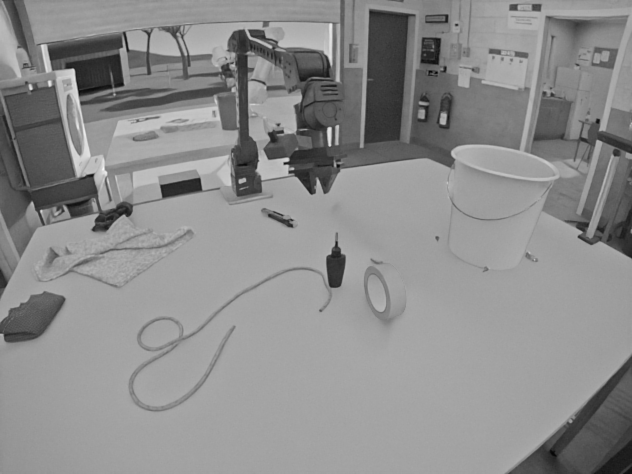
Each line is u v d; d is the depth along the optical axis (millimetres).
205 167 3736
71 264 824
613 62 5673
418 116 5130
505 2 3365
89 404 499
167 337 649
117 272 824
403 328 679
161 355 602
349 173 1478
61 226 1067
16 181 2374
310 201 1218
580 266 858
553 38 6108
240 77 993
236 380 568
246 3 3455
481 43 3885
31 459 399
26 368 544
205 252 925
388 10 4389
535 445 439
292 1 3652
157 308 723
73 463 405
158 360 597
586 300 730
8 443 415
